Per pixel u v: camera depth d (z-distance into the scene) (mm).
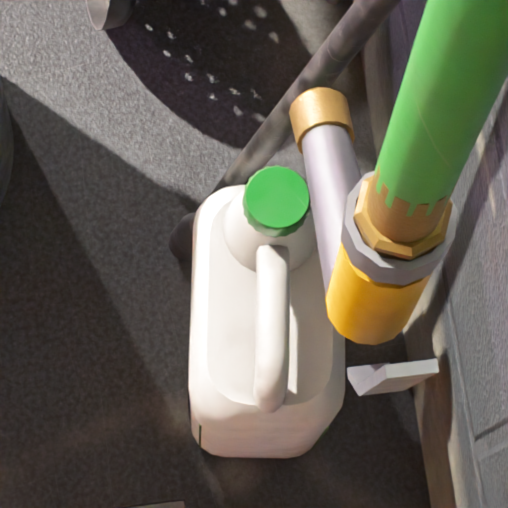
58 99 1218
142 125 1215
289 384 936
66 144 1207
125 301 1173
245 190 890
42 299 1171
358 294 430
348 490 1140
